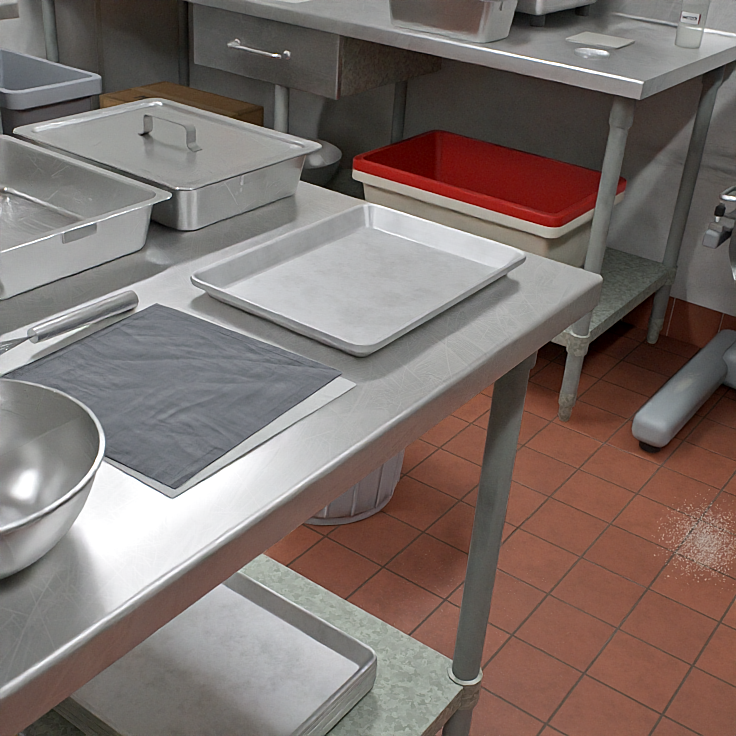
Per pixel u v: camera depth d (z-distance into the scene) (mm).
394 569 2080
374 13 2620
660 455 2528
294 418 870
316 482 804
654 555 2178
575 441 2559
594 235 2386
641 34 2617
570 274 1194
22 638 628
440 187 2702
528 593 2044
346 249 1211
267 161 1274
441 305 1037
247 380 919
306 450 832
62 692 633
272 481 791
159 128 1387
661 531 2255
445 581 2059
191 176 1222
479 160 3097
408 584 2043
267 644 1466
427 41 2406
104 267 1121
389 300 1094
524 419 2635
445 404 954
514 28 2569
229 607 1527
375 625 1580
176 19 3852
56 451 748
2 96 2770
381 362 973
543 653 1899
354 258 1189
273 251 1154
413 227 1254
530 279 1173
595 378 2857
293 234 1182
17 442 759
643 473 2453
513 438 1280
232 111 3402
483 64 2340
